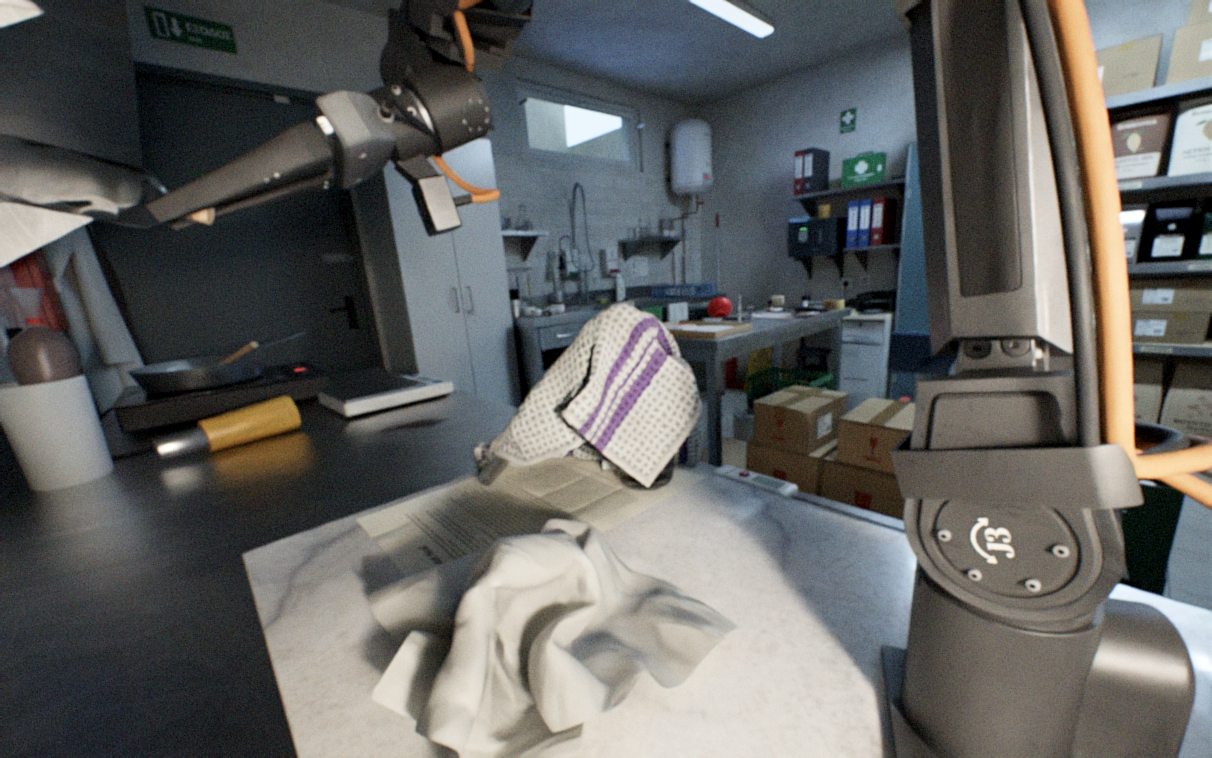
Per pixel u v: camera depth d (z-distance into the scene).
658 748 0.231
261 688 0.312
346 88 2.554
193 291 2.284
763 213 4.232
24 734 0.290
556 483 0.532
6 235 0.853
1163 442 0.159
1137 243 2.405
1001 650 0.185
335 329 2.717
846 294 3.877
